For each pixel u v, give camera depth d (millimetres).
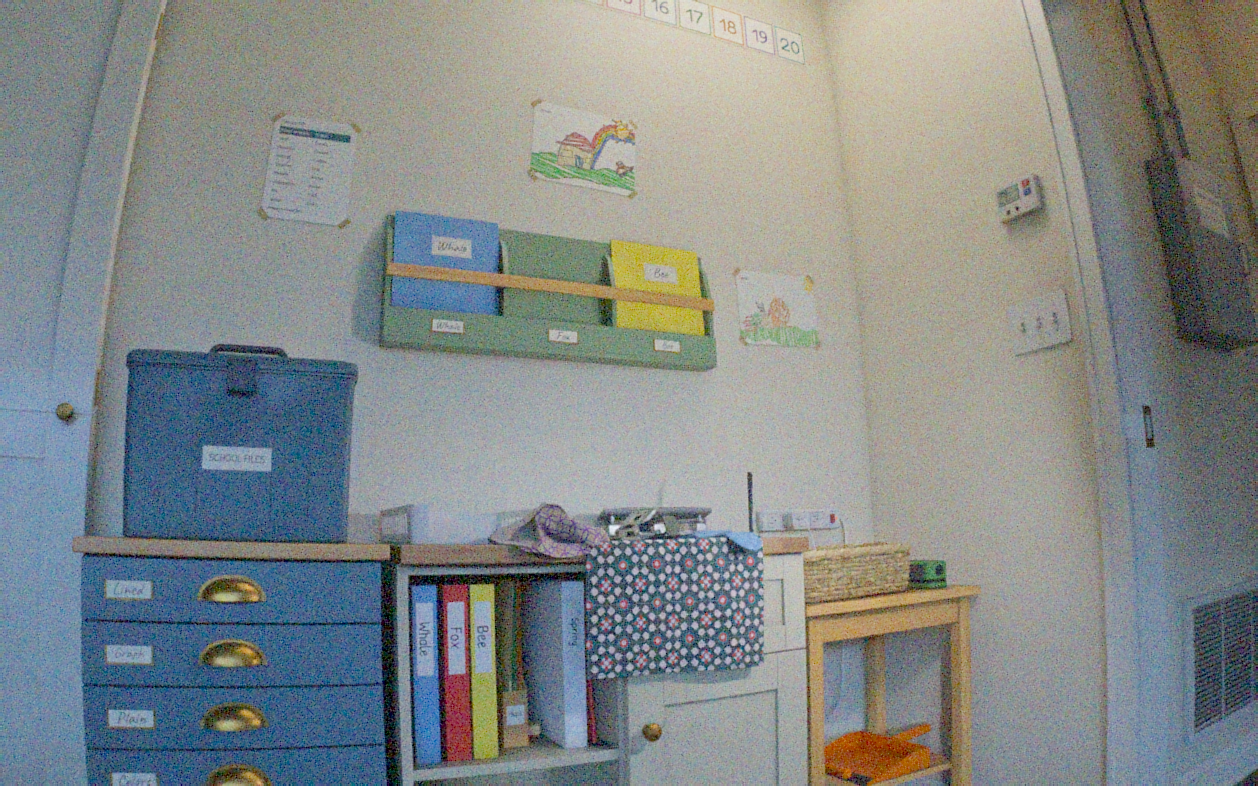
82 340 1290
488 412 1725
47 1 1332
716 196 2099
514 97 1888
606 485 1816
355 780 1096
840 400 2162
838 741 1851
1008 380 1744
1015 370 1726
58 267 1292
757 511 1970
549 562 1289
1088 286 1534
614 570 1327
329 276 1621
